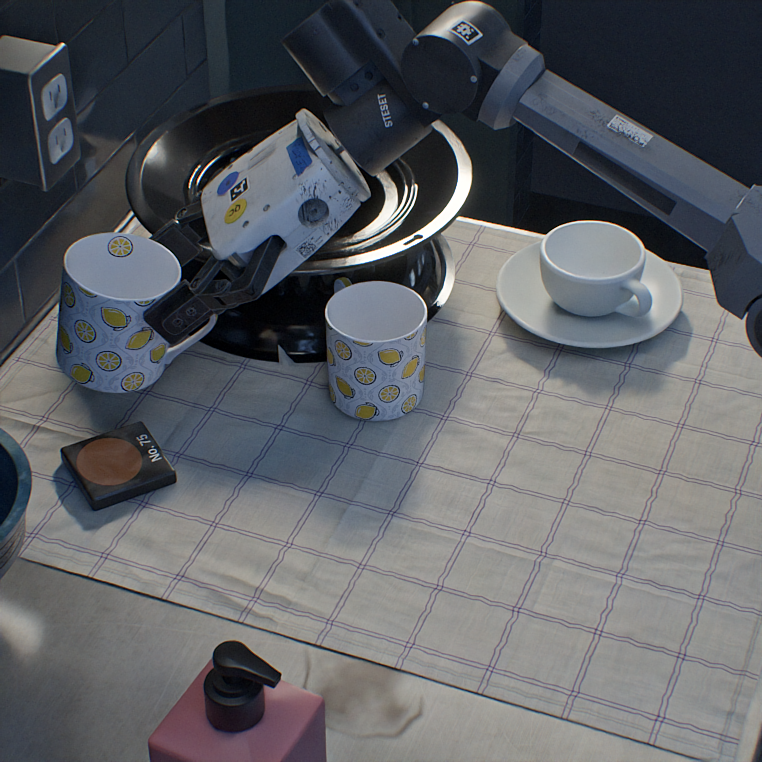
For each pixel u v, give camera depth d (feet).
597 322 4.911
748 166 9.631
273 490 4.414
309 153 3.804
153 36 5.225
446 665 3.966
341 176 3.794
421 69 3.630
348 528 4.311
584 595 4.135
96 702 3.886
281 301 4.871
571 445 4.549
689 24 9.251
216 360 4.824
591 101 3.620
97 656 3.991
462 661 3.976
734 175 9.697
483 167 9.687
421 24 9.283
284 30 7.922
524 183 10.085
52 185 4.496
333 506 4.369
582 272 5.047
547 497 4.398
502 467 4.485
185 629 4.055
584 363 4.815
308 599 4.125
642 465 4.490
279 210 3.775
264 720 3.296
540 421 4.625
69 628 4.058
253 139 5.183
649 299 4.780
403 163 5.071
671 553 4.244
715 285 3.546
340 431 4.594
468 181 4.896
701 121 9.572
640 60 9.487
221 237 3.834
